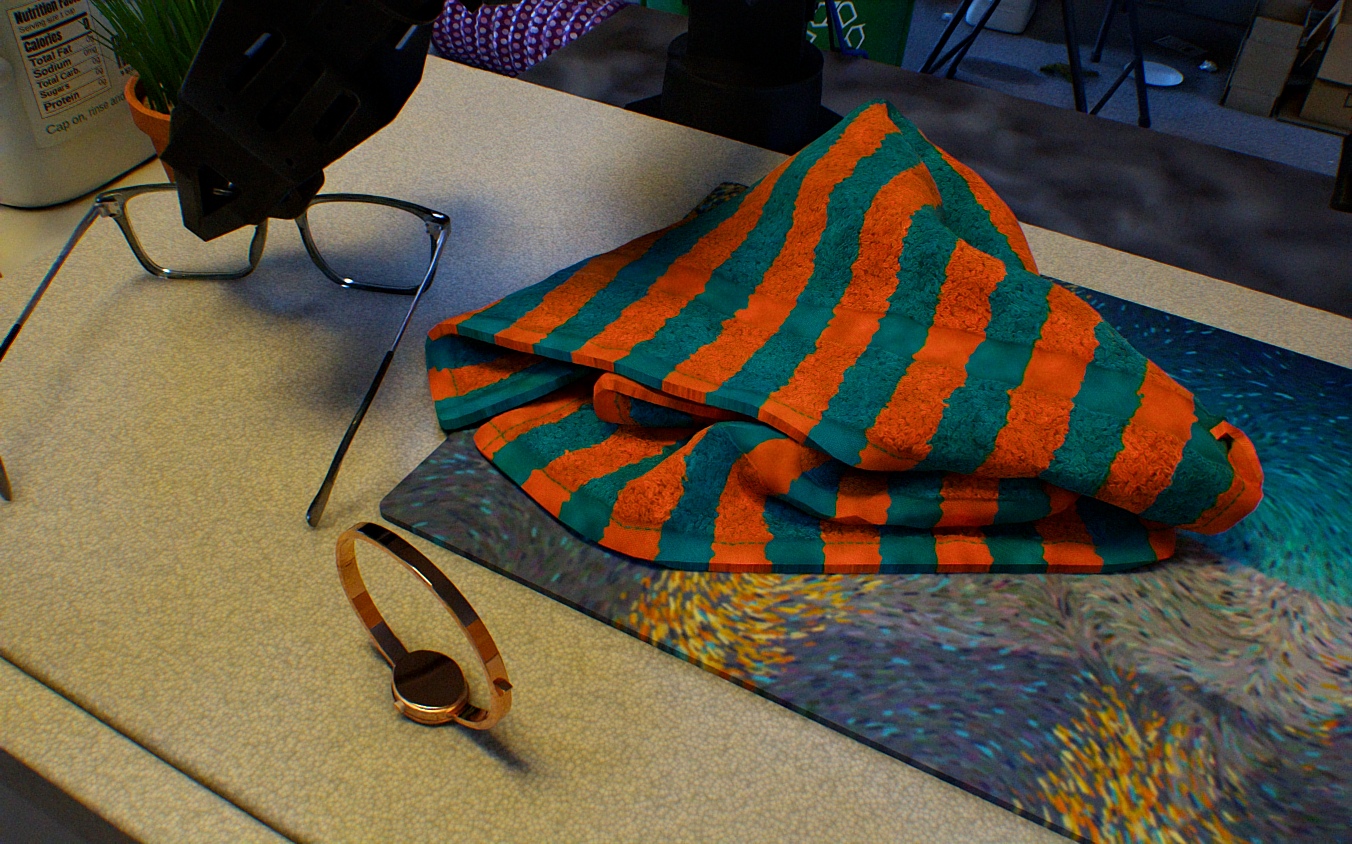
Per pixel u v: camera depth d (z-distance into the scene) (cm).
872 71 106.6
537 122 57.9
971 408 34.7
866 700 31.3
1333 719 31.2
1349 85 265.0
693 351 38.4
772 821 28.7
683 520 34.9
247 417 39.8
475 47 265.9
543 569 34.5
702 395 36.0
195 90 32.8
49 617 32.8
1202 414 34.7
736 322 40.0
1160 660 32.7
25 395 40.3
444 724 30.6
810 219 42.0
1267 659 32.8
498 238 49.3
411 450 38.8
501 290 46.3
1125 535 35.5
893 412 34.9
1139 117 266.3
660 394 37.1
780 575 34.7
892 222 39.5
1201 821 28.7
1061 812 28.8
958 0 327.3
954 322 37.4
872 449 34.4
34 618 32.7
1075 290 47.3
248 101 34.1
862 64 107.8
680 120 88.1
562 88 101.3
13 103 63.8
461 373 41.4
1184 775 29.8
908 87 104.2
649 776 29.6
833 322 39.1
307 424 39.6
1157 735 30.7
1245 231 86.7
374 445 38.9
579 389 40.4
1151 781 29.6
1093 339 36.0
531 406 39.6
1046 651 32.8
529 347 39.3
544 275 47.2
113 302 44.8
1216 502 33.9
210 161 33.6
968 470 34.4
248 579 34.2
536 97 60.1
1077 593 34.5
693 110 86.3
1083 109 229.2
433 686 30.7
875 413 34.9
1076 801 29.1
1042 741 30.4
